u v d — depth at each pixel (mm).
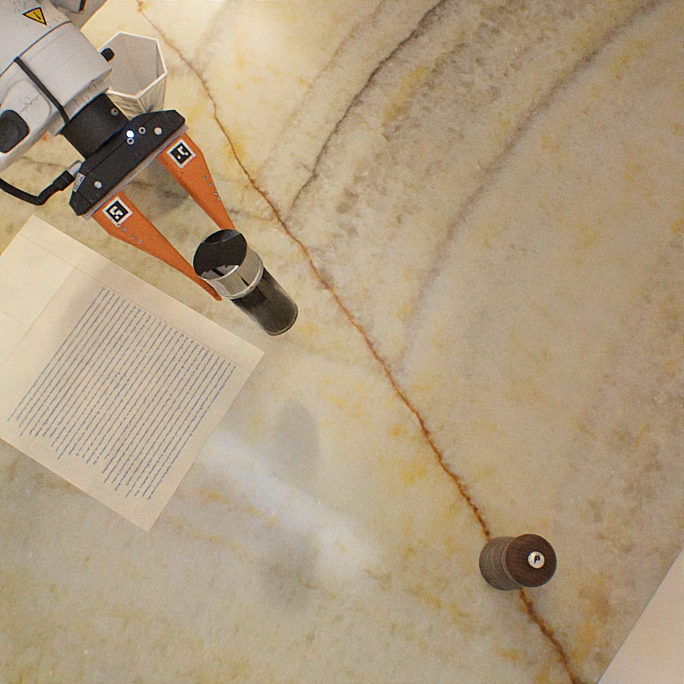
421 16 966
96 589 784
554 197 904
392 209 897
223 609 781
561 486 817
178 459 819
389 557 796
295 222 891
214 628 776
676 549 802
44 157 909
